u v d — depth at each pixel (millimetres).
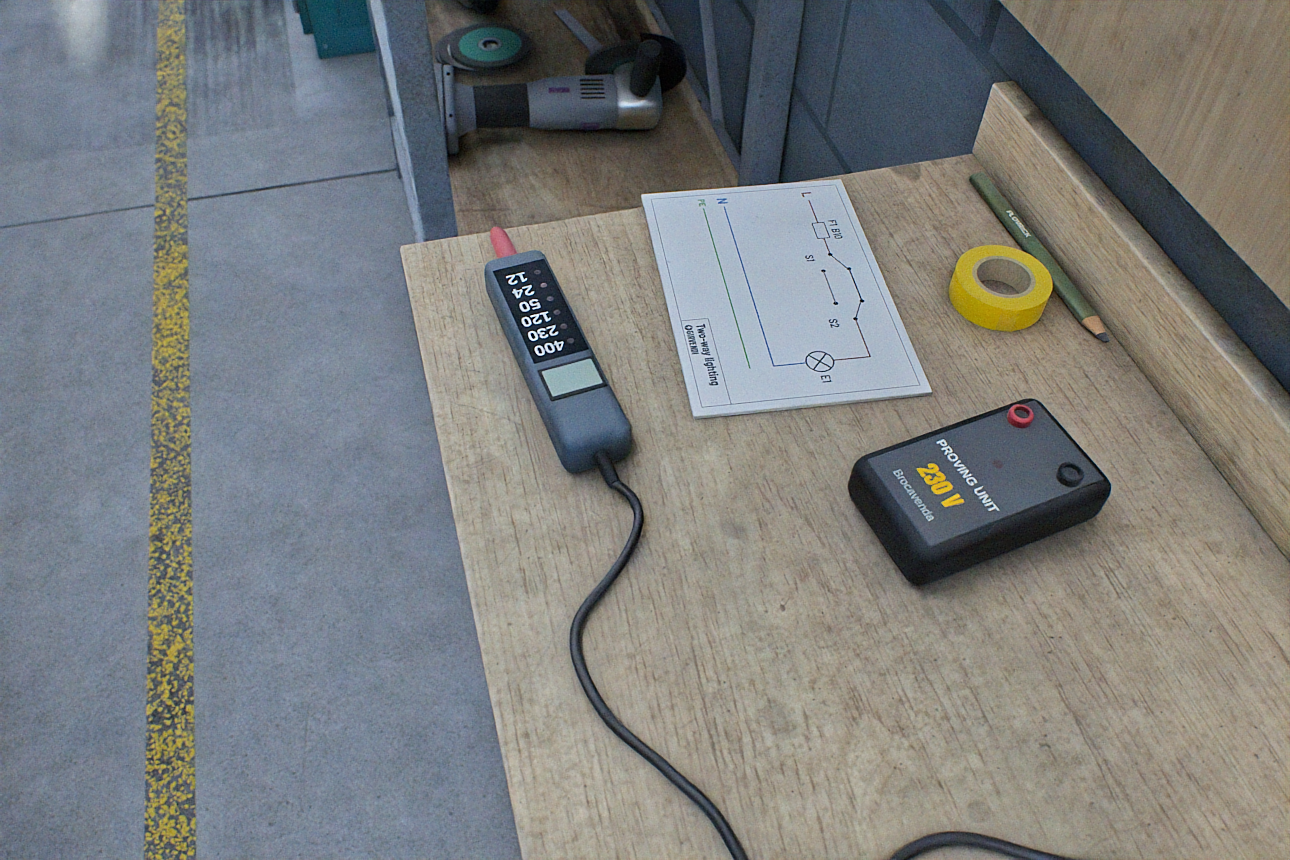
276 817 1319
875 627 548
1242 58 515
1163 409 648
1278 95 499
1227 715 522
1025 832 483
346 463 1671
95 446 1680
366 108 2278
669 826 481
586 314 689
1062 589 565
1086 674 534
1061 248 722
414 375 1793
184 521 1594
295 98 2295
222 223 2028
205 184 2102
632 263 721
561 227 743
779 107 1179
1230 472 608
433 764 1366
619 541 578
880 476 567
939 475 568
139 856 1285
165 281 1922
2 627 1475
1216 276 616
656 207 755
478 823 1320
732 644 540
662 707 517
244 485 1639
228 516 1602
